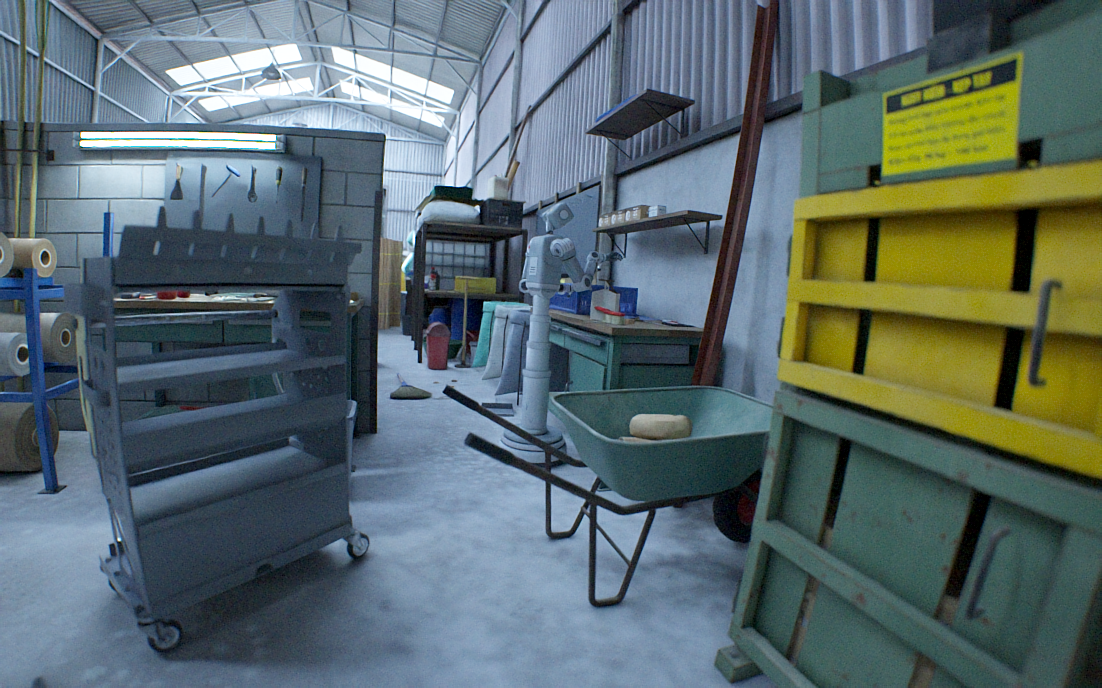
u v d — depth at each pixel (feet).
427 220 18.219
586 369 8.223
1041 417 1.829
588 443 4.965
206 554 3.704
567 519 6.637
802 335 3.341
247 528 4.040
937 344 2.401
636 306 9.936
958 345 2.274
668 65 9.617
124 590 3.521
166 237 3.002
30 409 5.968
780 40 6.429
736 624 3.736
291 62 37.461
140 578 3.288
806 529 3.301
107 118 26.593
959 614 2.118
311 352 5.131
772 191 6.837
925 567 2.363
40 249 6.252
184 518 3.526
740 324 7.588
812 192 3.313
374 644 3.960
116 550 3.725
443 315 25.087
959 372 2.266
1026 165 1.870
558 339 9.729
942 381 2.366
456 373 16.412
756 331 7.226
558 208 8.264
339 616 4.272
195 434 3.553
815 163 3.267
